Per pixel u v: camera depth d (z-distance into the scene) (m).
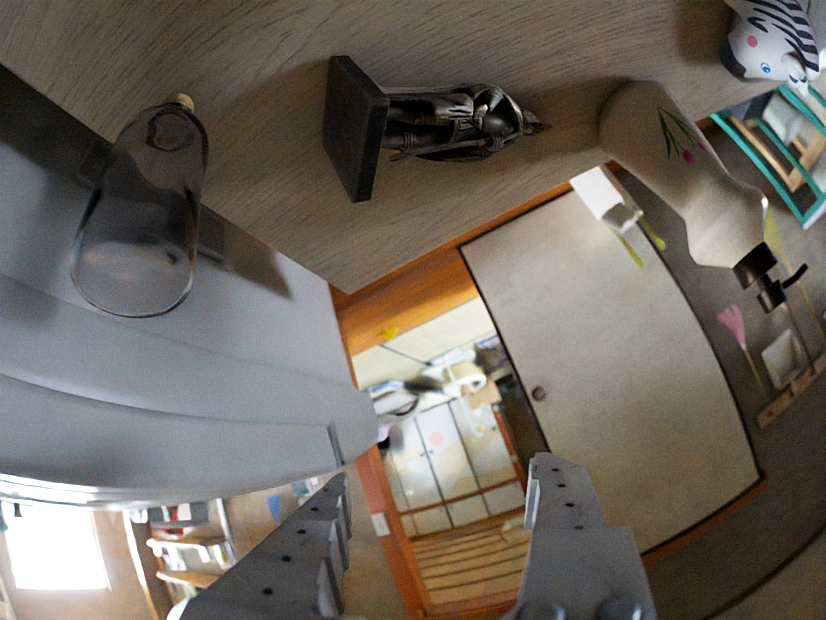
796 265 1.009
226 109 0.127
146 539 2.073
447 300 2.328
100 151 0.146
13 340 0.072
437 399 5.095
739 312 1.083
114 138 0.107
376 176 0.199
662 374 1.194
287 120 0.146
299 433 0.241
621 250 1.429
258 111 0.135
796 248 1.023
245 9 0.090
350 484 1.630
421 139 0.156
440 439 5.922
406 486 5.847
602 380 1.299
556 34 0.138
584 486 0.072
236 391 0.202
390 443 6.252
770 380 0.966
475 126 0.158
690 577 0.828
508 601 1.114
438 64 0.144
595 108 0.193
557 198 1.640
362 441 0.315
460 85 0.148
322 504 0.072
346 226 0.230
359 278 0.290
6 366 0.066
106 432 0.106
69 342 0.104
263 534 1.717
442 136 0.160
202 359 0.187
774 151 1.170
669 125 0.154
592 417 1.268
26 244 0.090
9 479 0.054
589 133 0.215
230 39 0.099
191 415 0.163
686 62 0.160
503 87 0.166
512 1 0.118
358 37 0.120
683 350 1.181
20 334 0.077
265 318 0.273
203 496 0.213
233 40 0.100
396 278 1.868
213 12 0.085
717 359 1.095
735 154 1.302
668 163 0.160
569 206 1.601
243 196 0.175
